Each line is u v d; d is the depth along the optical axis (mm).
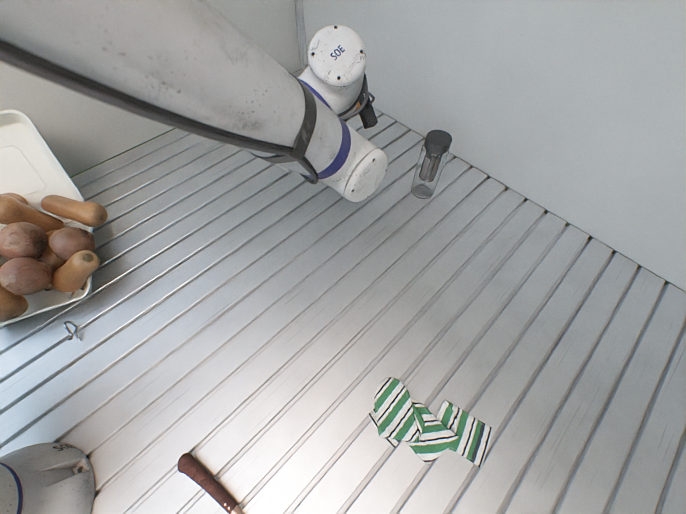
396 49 862
